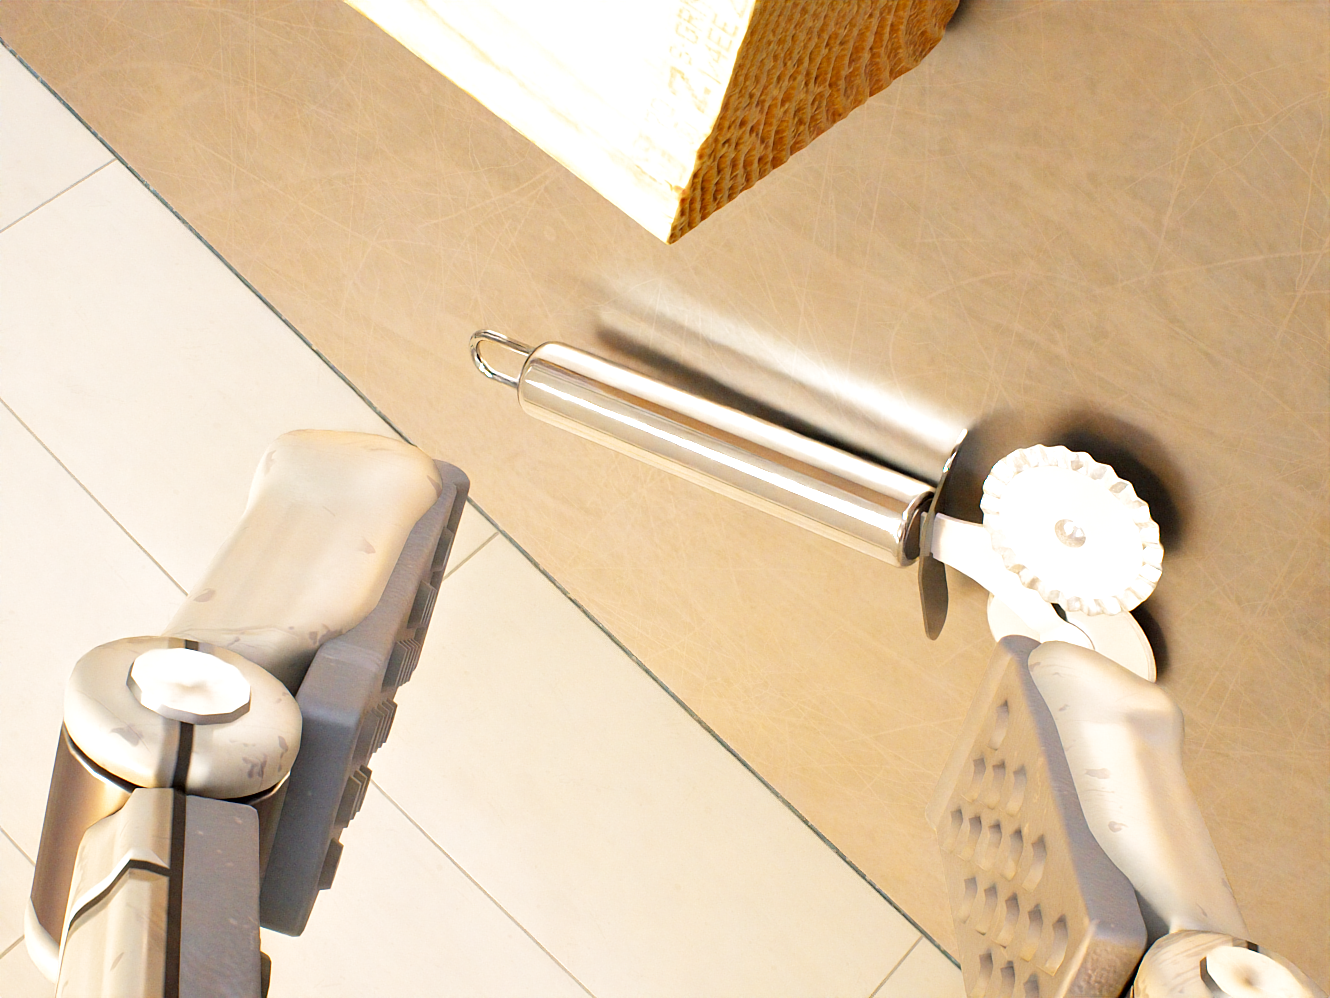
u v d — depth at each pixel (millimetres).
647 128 331
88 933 86
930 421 464
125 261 2145
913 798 552
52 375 2050
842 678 541
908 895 580
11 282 2086
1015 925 119
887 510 466
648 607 580
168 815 91
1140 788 122
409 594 118
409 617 122
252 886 88
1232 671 447
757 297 477
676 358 509
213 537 2024
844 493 471
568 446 560
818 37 336
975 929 125
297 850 107
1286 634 430
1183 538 434
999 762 133
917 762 541
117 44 589
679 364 509
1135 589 438
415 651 129
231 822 92
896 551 466
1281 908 481
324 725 104
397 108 522
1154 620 454
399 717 1998
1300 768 450
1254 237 378
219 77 565
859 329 462
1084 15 374
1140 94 376
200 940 84
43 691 1886
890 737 542
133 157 619
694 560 553
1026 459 436
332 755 105
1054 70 386
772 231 461
